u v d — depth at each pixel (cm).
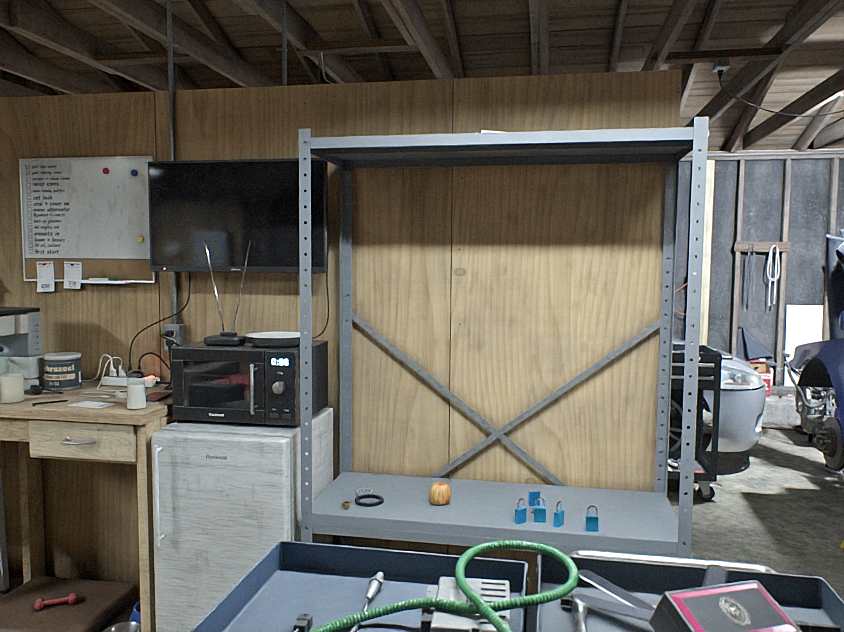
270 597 113.2
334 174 263.3
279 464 219.5
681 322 671.0
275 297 271.6
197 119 271.9
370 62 562.8
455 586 110.4
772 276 652.4
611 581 117.6
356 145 211.1
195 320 278.7
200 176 260.6
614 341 248.8
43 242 287.7
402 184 258.7
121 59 368.0
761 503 404.6
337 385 269.6
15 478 300.4
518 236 252.2
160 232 265.5
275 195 255.7
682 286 668.2
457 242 256.5
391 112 257.4
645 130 195.2
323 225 253.2
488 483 254.9
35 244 288.4
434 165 252.2
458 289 257.8
